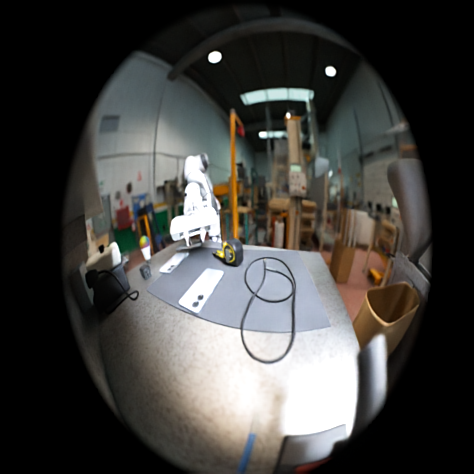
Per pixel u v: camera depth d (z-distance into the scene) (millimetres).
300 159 1514
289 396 88
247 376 127
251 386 112
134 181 2585
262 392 102
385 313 136
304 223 2590
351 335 128
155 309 219
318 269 365
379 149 1369
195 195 451
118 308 160
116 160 1476
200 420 55
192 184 494
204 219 414
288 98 5209
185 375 112
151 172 3326
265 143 14896
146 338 141
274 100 5956
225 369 136
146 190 3268
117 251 200
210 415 66
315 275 338
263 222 4350
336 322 173
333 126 5368
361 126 2124
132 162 2255
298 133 1382
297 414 59
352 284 1290
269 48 1560
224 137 8824
